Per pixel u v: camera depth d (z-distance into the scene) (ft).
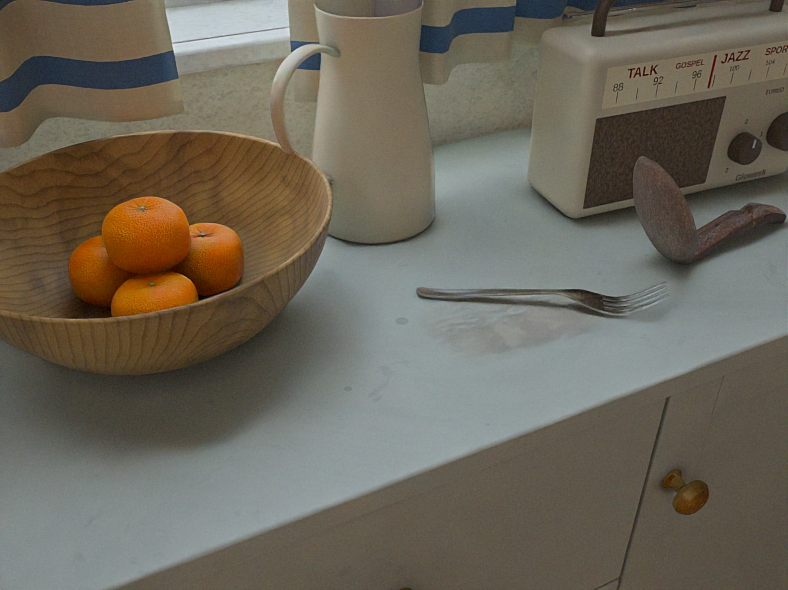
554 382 1.826
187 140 2.230
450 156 2.841
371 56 2.062
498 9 2.443
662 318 2.028
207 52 2.315
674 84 2.257
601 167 2.320
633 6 2.371
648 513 2.243
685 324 2.006
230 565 1.495
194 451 1.653
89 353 1.562
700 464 2.284
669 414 2.004
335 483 1.579
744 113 2.426
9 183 2.022
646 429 1.992
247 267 2.142
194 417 1.738
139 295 1.780
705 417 2.095
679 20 2.358
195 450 1.656
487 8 2.439
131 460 1.633
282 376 1.849
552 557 2.127
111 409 1.760
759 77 2.367
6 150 2.303
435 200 2.449
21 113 2.023
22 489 1.571
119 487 1.574
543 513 1.984
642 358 1.896
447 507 1.782
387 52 2.064
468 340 1.958
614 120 2.242
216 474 1.600
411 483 1.611
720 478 2.392
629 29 2.286
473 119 2.987
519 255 2.284
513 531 1.966
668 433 2.052
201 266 1.953
